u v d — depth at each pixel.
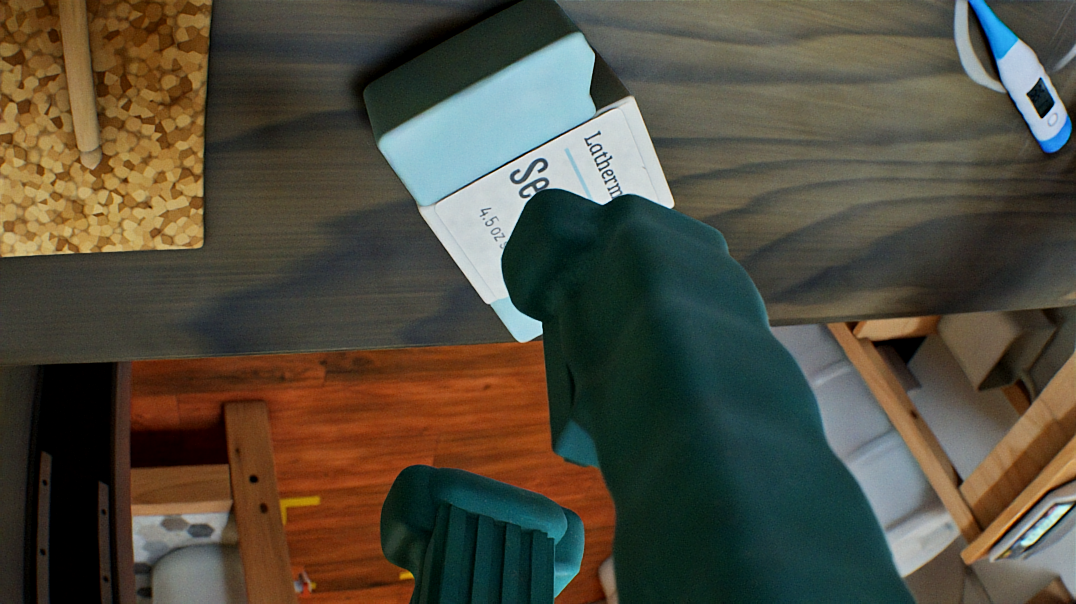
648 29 0.206
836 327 1.741
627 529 0.065
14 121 0.155
